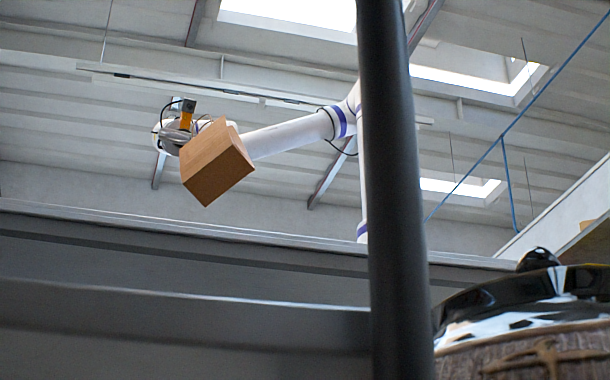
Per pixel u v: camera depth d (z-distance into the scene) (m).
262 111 6.337
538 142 6.141
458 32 5.502
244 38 5.584
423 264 0.270
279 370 0.292
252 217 7.499
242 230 1.420
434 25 5.442
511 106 6.127
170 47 5.490
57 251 1.458
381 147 0.290
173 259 1.484
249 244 1.418
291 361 0.281
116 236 1.354
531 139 6.103
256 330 0.274
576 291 0.409
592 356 0.335
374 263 0.272
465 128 5.977
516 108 6.137
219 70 5.577
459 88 6.240
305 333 0.277
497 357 0.357
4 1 5.098
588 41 5.534
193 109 2.035
